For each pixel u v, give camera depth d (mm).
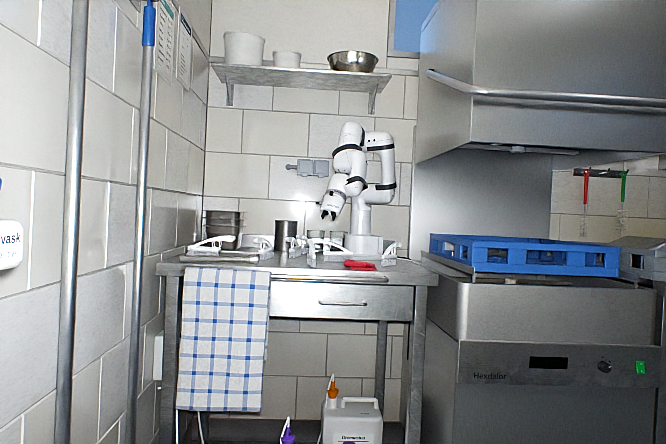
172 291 1404
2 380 699
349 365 2122
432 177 2058
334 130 2104
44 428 825
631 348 1418
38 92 757
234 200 2079
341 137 1681
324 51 2096
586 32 1397
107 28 1005
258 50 1903
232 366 1309
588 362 1410
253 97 2079
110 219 1069
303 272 1403
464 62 1459
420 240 2058
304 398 2111
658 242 1742
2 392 700
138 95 1211
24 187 731
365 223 1805
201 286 1307
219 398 1310
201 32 1893
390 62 2116
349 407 1850
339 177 1620
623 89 1406
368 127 2113
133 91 1175
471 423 1405
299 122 2093
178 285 1406
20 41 703
